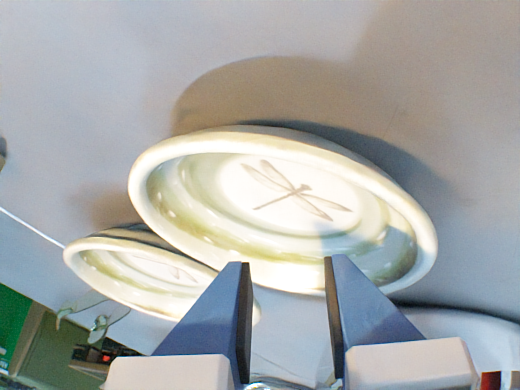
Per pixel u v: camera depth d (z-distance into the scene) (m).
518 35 0.113
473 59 0.123
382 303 0.121
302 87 0.148
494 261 0.204
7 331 2.647
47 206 0.271
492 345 0.228
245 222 0.206
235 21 0.133
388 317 0.116
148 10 0.136
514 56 0.118
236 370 0.120
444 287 0.236
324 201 0.180
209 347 0.112
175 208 0.196
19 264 0.388
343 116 0.154
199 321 0.121
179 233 0.202
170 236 0.200
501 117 0.137
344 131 0.160
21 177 0.249
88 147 0.207
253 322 0.266
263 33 0.134
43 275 0.395
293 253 0.211
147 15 0.138
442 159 0.159
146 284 0.299
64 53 0.160
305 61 0.139
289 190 0.179
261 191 0.184
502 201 0.169
